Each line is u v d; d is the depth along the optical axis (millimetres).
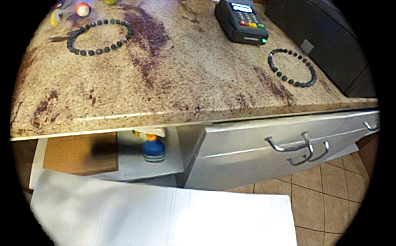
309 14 362
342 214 1065
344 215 1061
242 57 328
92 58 258
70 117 188
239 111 250
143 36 319
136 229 270
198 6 471
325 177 1241
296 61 364
